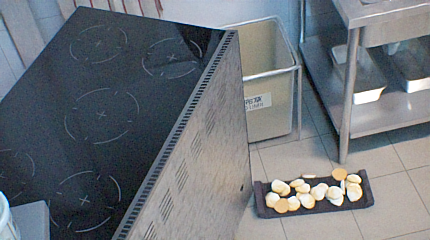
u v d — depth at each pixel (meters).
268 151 2.791
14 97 1.831
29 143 1.699
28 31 2.440
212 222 2.118
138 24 2.012
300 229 2.500
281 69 2.457
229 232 2.370
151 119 1.716
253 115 2.655
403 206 2.527
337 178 2.605
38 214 1.017
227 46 1.883
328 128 2.850
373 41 2.229
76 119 1.744
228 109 2.019
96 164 1.625
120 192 1.554
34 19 2.613
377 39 2.226
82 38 1.991
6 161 1.662
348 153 2.740
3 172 1.637
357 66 2.822
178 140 1.638
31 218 1.012
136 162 1.616
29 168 1.637
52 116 1.762
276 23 2.671
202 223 2.010
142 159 1.621
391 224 2.475
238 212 2.439
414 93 2.677
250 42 2.752
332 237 2.461
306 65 3.151
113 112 1.749
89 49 1.950
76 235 1.480
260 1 2.817
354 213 2.526
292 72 2.513
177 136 1.652
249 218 2.558
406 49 2.864
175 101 1.755
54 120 1.750
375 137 2.787
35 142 1.699
